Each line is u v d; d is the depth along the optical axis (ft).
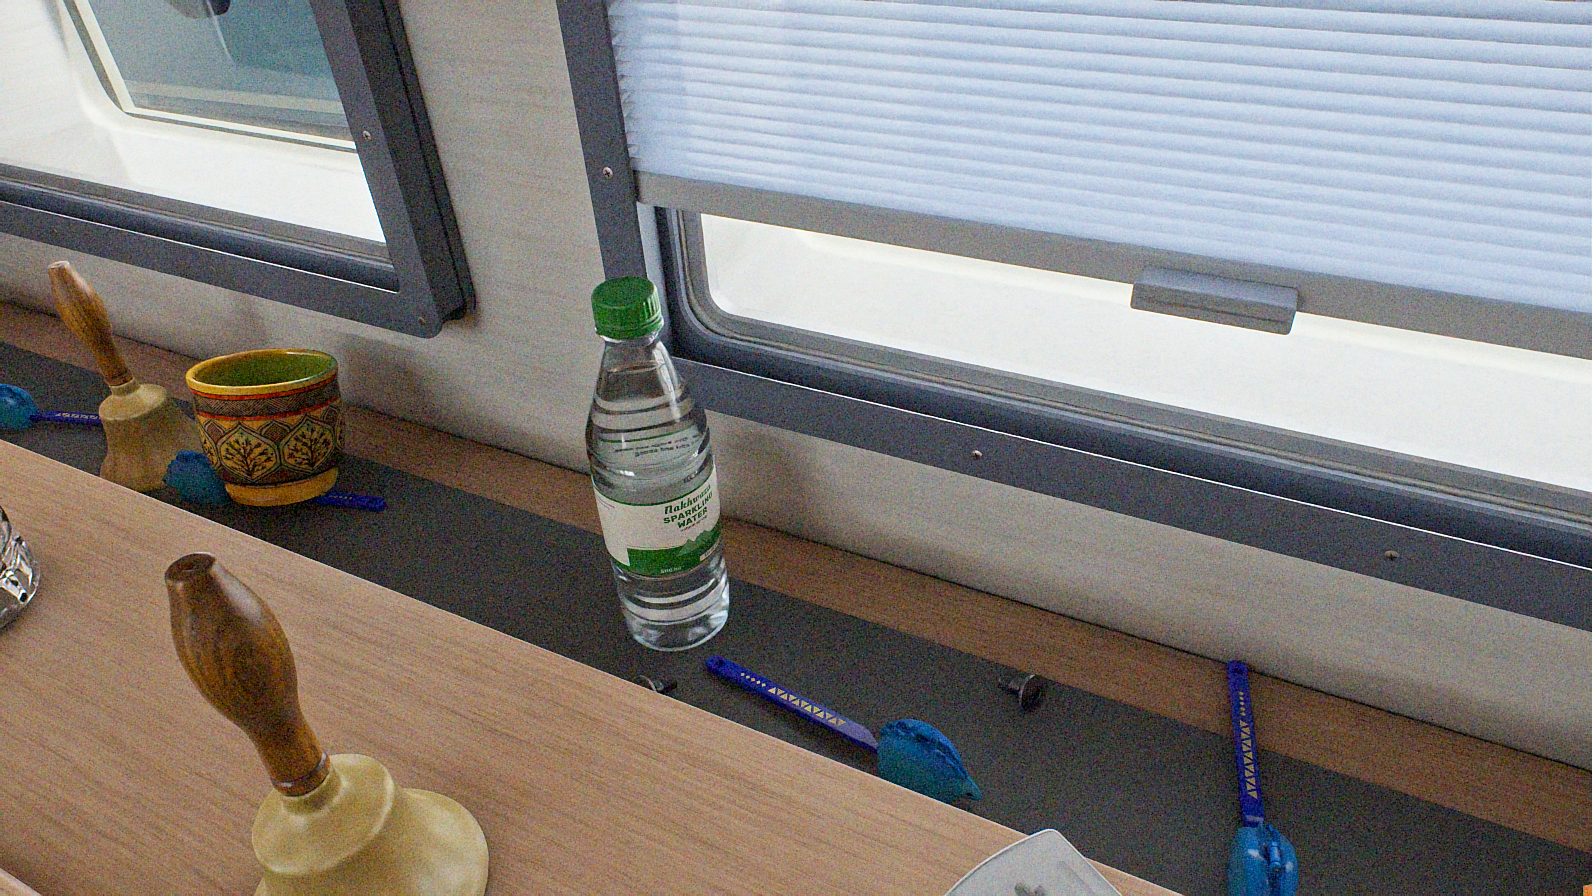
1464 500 1.425
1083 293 1.969
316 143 2.918
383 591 1.587
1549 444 1.519
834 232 1.555
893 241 1.516
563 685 1.415
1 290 3.188
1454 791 1.563
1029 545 1.858
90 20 3.102
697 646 1.870
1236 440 1.562
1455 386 1.654
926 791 1.564
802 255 2.148
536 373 2.222
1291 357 1.748
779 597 1.963
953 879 1.156
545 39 1.713
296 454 2.139
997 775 1.616
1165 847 1.502
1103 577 1.821
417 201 1.966
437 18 1.792
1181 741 1.653
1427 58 1.094
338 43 1.775
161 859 1.222
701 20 1.465
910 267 2.094
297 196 2.576
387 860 1.066
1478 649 1.564
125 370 2.283
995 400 1.683
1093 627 1.872
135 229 2.577
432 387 2.429
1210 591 1.732
